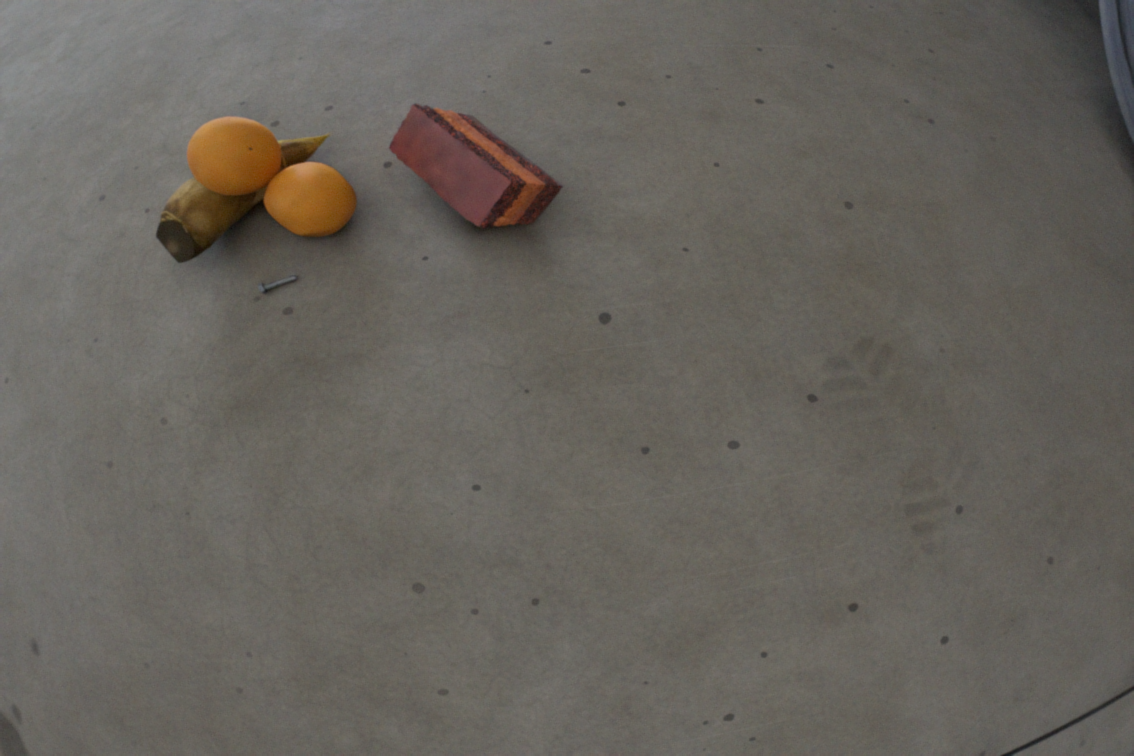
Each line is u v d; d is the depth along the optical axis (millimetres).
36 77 465
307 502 334
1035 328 372
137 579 314
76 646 295
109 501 329
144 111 432
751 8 467
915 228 394
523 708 299
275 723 289
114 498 330
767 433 349
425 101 423
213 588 315
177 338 364
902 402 355
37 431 342
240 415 349
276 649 305
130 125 427
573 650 310
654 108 422
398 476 340
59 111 441
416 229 388
